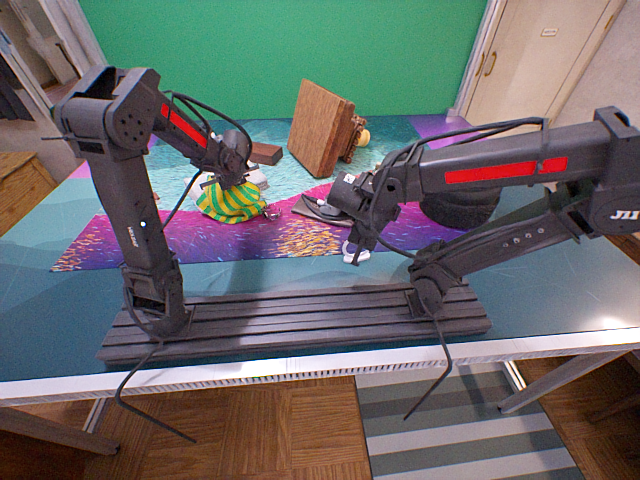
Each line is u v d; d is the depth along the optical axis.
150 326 0.547
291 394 1.278
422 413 1.220
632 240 0.991
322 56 1.254
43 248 0.746
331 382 1.317
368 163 1.089
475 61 1.296
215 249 0.743
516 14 1.338
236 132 0.637
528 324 0.590
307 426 1.188
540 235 0.353
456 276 0.457
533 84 1.579
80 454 1.024
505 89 1.586
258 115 1.414
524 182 0.319
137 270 0.430
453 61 1.315
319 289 0.605
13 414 0.740
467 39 1.256
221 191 0.814
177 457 1.110
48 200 0.904
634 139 0.244
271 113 1.412
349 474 1.074
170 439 1.152
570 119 1.677
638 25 1.317
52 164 2.245
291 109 1.407
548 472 1.077
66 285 0.658
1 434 0.782
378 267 0.704
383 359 0.538
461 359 0.553
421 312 0.547
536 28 1.386
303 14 1.142
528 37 1.411
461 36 1.246
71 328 0.578
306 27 1.174
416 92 1.401
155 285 0.443
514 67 1.507
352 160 1.106
